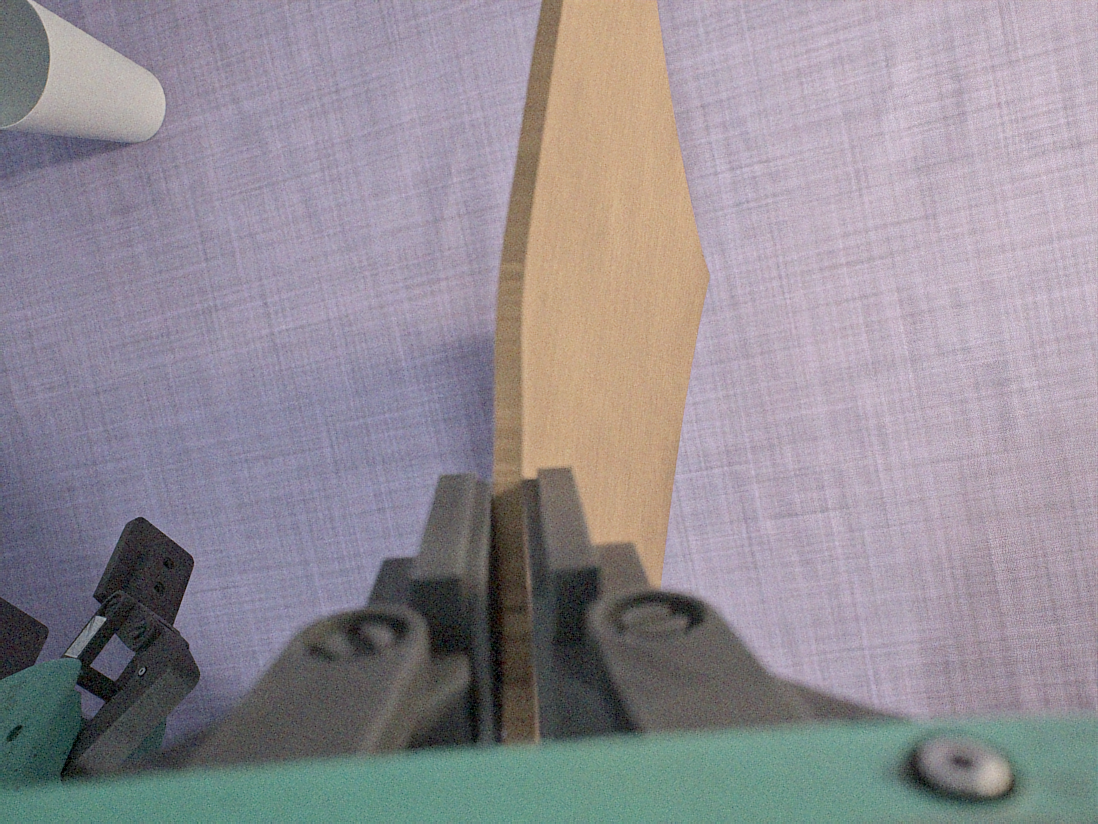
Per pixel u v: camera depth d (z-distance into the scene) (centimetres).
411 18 47.7
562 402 17.0
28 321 56.2
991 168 41.4
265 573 53.9
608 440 23.3
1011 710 44.0
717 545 46.7
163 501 55.2
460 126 47.7
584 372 19.3
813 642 46.0
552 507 9.9
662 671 6.6
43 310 55.9
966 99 41.4
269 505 53.3
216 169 51.6
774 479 45.6
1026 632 43.4
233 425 53.3
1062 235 41.0
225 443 53.6
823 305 44.0
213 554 54.7
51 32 42.3
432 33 47.5
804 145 43.4
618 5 20.4
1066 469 42.1
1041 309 41.6
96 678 28.9
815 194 43.5
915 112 42.0
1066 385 41.7
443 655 8.2
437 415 49.9
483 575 8.4
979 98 41.2
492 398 49.0
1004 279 41.8
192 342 53.4
